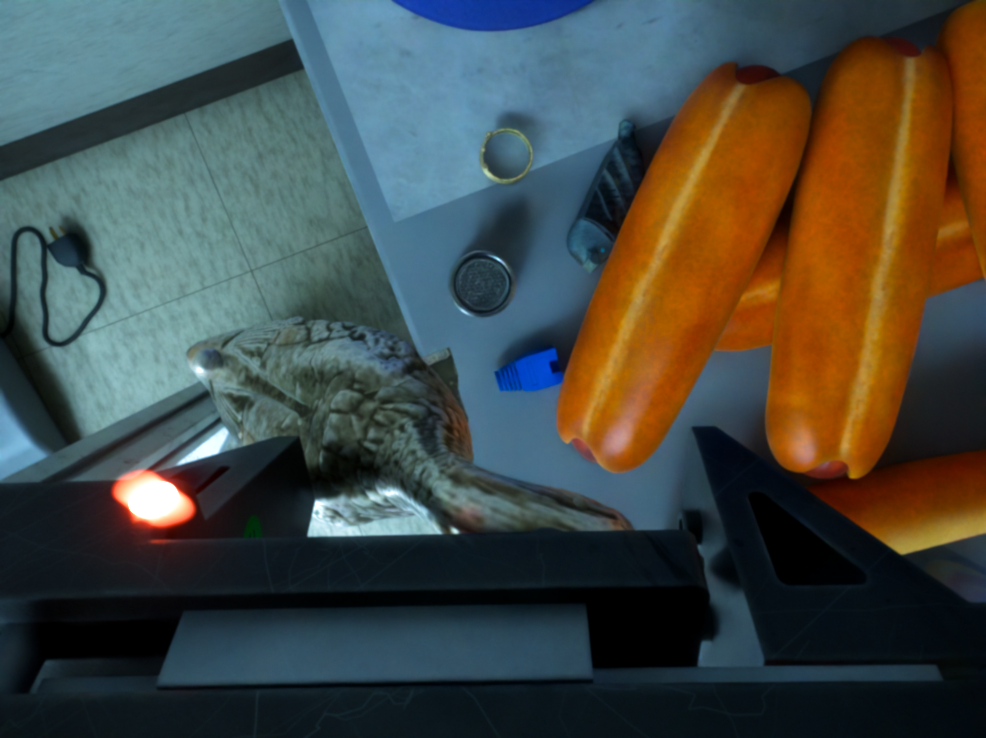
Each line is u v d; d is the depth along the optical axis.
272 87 1.000
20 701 0.070
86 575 0.081
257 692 0.070
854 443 0.266
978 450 0.330
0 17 0.615
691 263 0.262
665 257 0.266
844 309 0.257
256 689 0.070
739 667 0.079
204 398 0.790
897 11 0.307
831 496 0.288
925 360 0.324
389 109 0.297
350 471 0.140
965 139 0.270
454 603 0.079
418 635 0.077
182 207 1.008
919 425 0.327
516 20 0.295
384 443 0.137
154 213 1.007
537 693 0.069
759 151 0.253
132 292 1.015
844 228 0.256
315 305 1.034
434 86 0.297
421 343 0.309
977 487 0.284
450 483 0.114
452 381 0.195
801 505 0.119
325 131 1.010
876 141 0.253
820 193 0.260
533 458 0.317
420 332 0.308
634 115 0.304
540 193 0.305
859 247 0.255
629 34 0.300
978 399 0.327
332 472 0.142
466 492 0.112
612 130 0.304
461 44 0.296
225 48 0.853
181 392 0.749
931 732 0.065
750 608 0.104
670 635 0.082
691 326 0.266
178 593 0.079
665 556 0.080
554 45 0.299
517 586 0.078
